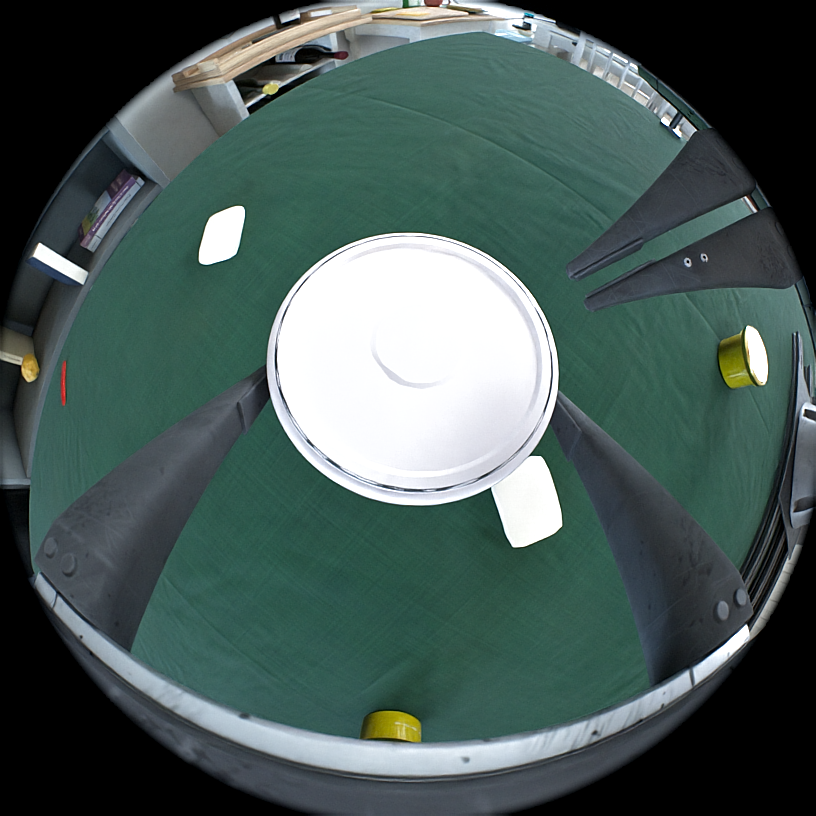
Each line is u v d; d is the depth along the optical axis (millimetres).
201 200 295
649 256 276
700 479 251
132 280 288
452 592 250
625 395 262
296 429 80
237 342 274
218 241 273
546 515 242
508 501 244
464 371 88
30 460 354
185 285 282
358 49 574
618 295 73
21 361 306
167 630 245
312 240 282
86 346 282
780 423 251
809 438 172
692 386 261
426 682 239
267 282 279
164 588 251
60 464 267
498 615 246
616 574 246
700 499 249
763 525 227
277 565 254
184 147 540
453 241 100
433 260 97
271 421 266
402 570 252
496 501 248
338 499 259
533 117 301
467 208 283
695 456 254
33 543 252
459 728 230
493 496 257
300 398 82
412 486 79
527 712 230
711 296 271
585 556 249
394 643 245
